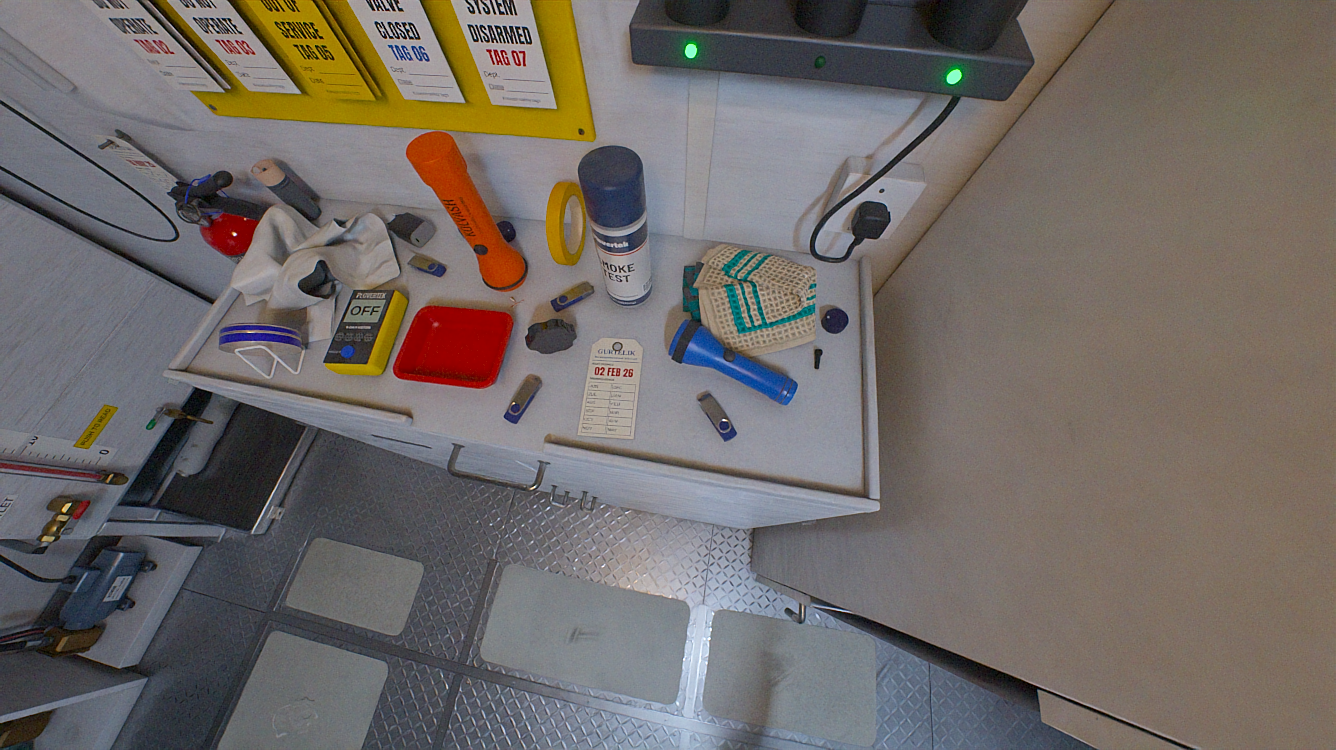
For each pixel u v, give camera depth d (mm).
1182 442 192
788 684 1075
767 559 1017
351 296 513
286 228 538
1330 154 153
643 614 1156
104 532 986
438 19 352
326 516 1288
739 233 556
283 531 1271
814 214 500
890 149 402
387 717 1061
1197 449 185
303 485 1332
